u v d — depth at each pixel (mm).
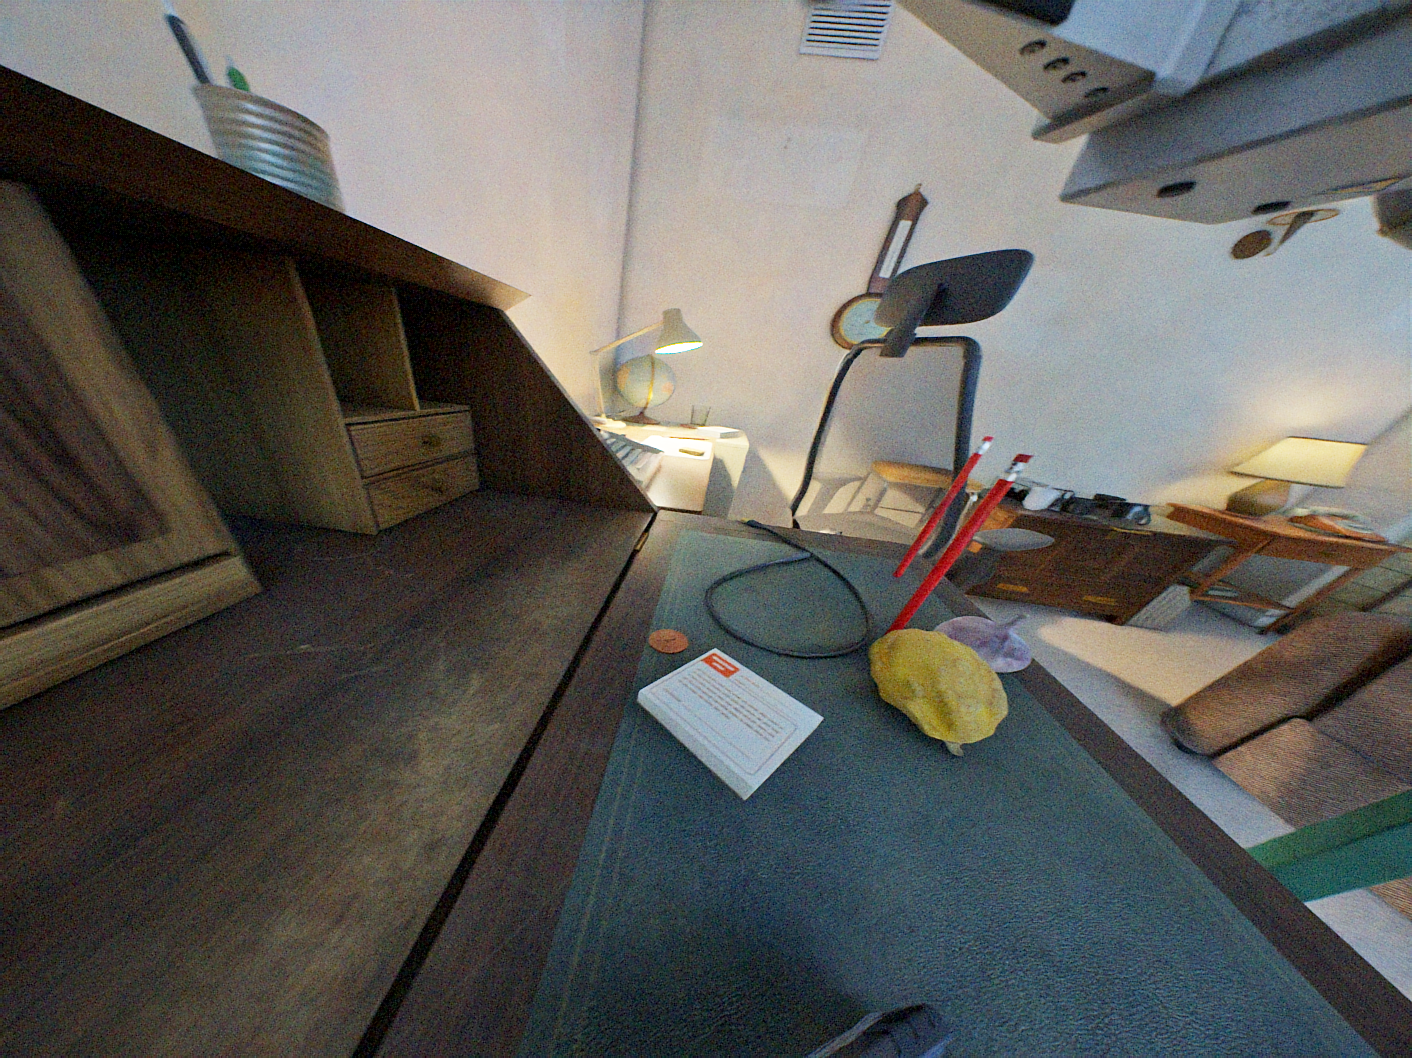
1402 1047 127
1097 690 1262
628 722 210
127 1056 99
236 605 262
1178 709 1043
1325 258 1334
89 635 200
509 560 360
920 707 207
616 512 510
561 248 1051
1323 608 1688
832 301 1564
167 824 146
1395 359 1460
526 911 134
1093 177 99
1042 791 199
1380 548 1445
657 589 341
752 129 1324
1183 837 186
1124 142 93
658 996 119
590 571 358
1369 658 784
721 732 198
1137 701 1233
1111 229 1356
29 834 138
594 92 1024
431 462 431
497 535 407
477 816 159
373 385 380
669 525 488
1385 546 1440
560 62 851
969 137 1276
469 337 430
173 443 220
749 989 123
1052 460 1801
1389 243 1297
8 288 155
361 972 117
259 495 365
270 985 113
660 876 147
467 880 140
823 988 125
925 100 1243
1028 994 129
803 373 1721
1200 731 989
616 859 151
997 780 202
